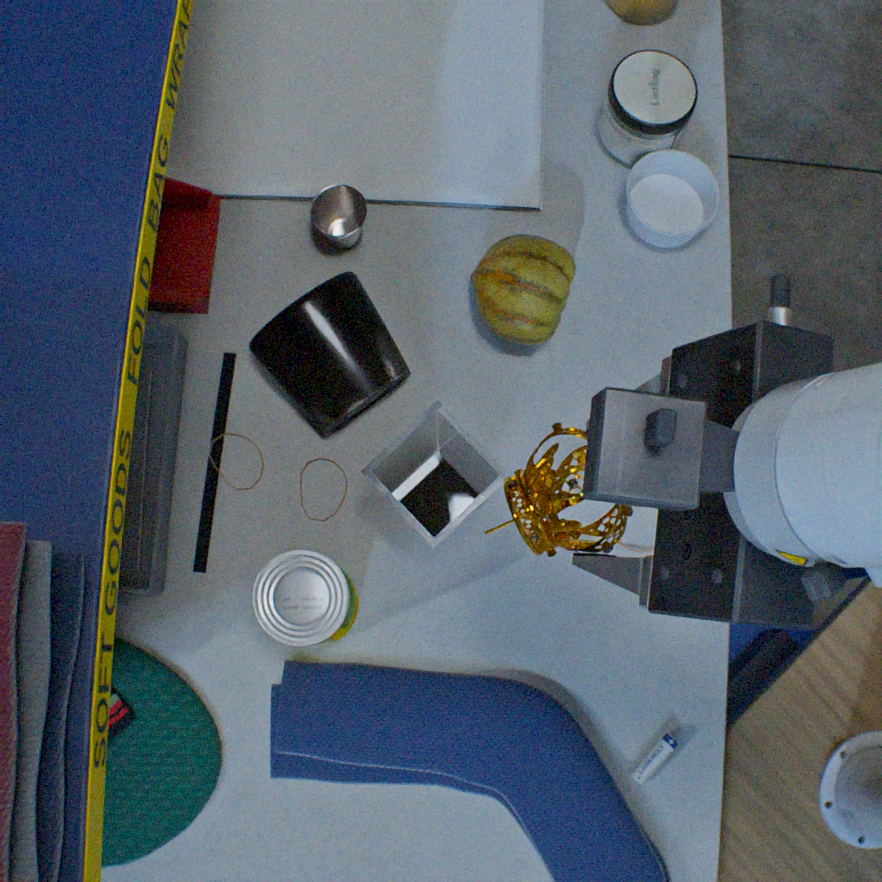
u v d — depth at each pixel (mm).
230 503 969
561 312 931
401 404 986
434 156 1019
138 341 496
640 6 1025
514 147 1021
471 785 918
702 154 1035
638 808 921
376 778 919
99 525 463
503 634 949
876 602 1130
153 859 909
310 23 1046
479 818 919
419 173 1015
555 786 906
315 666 934
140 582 951
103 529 463
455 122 1026
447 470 972
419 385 990
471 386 990
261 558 960
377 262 1011
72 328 480
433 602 954
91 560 460
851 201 1989
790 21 2062
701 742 932
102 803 461
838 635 1123
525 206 1010
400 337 998
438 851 913
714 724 934
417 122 1025
